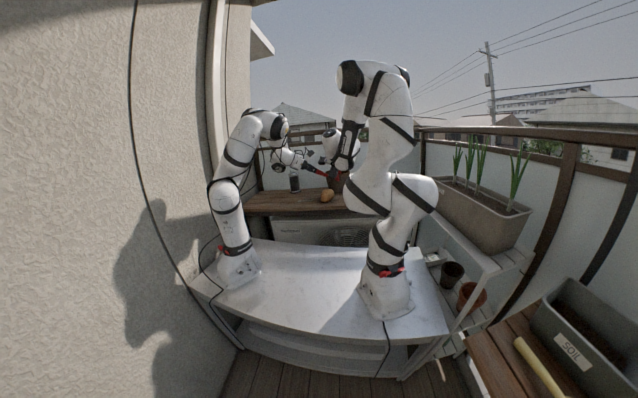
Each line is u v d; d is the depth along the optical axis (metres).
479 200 0.428
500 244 0.301
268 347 0.603
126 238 0.270
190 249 0.547
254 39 1.362
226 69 0.765
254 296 0.484
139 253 0.306
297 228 1.006
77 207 0.136
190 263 0.530
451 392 0.337
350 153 0.663
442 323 0.323
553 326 0.088
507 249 0.312
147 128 0.351
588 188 0.127
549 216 0.235
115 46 0.157
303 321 0.401
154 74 0.327
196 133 0.614
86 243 0.148
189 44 0.441
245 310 0.422
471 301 0.309
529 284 0.272
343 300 0.474
